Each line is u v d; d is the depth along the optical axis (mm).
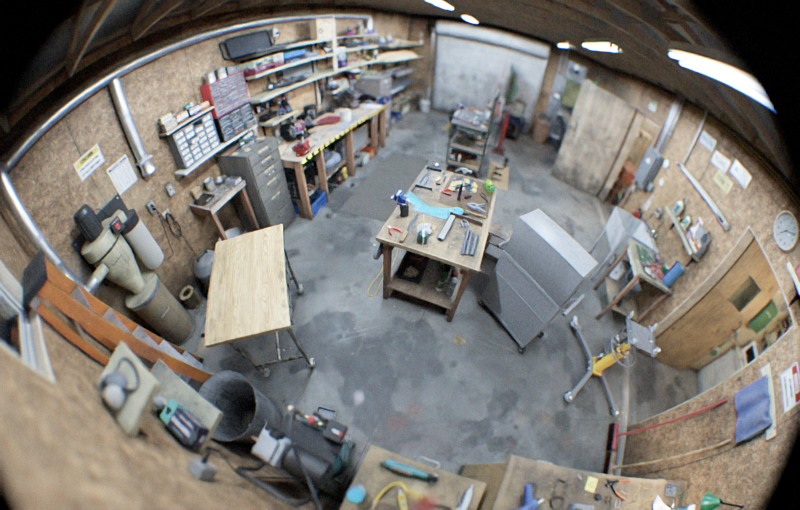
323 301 2580
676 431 1106
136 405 586
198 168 2086
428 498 437
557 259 1548
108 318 1034
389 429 1950
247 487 895
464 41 4156
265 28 1721
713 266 1086
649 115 1945
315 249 2954
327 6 2162
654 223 2128
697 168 1203
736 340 1183
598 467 1635
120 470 335
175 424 862
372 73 3517
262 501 833
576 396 2043
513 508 904
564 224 3402
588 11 639
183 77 1346
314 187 3145
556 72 3837
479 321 2487
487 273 2811
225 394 1672
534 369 2212
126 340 945
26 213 430
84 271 1225
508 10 1686
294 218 3237
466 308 2564
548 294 1743
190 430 860
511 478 990
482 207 2179
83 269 1210
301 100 2957
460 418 1996
